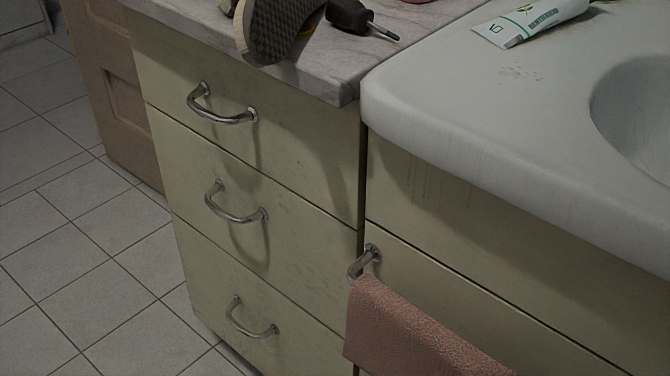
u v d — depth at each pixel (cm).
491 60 61.8
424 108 54.8
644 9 71.1
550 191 47.4
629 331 53.2
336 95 59.3
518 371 66.1
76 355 135.9
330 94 59.8
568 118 53.6
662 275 44.2
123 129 172.1
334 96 59.6
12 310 145.5
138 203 175.0
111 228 167.1
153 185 177.3
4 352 136.4
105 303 147.0
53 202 175.5
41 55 244.1
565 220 47.8
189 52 80.8
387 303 66.5
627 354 54.6
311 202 78.7
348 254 78.0
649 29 67.0
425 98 56.2
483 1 73.1
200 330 140.8
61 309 145.6
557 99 56.0
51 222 169.0
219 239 103.1
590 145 50.5
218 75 78.7
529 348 63.1
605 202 44.9
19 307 146.2
